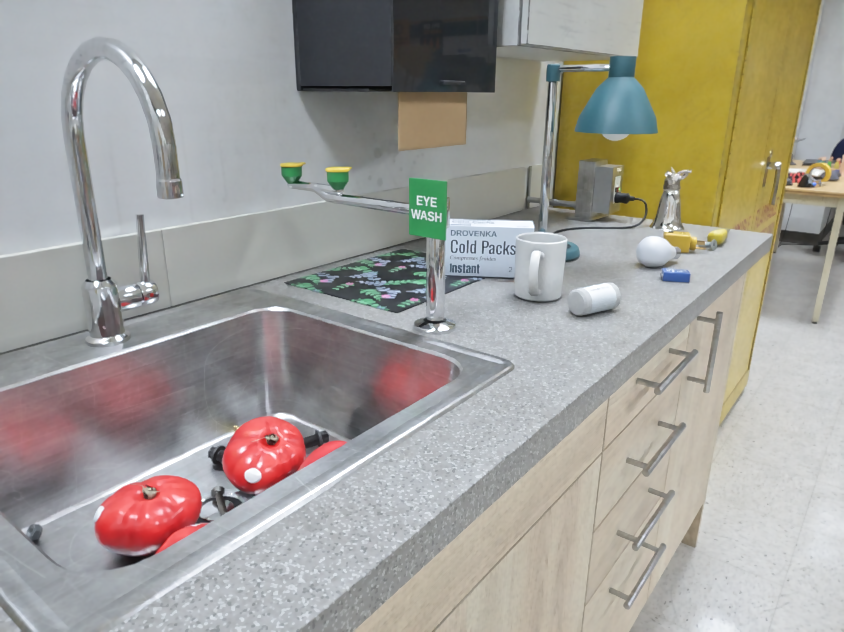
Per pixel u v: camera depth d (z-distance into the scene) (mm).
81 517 751
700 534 1856
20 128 758
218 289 1015
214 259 997
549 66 1159
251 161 1029
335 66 1000
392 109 1271
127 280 891
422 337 834
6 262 764
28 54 749
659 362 1072
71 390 747
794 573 1707
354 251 1250
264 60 1009
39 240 801
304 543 458
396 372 836
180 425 870
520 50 1262
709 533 1860
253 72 998
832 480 2120
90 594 407
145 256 834
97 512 674
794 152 5342
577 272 1158
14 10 728
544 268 968
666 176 1538
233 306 955
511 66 1586
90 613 392
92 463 780
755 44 1624
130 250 885
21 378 712
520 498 717
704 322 1284
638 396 1013
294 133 1087
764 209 2210
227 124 980
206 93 941
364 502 504
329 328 900
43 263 798
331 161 1169
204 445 903
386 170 1295
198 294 987
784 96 2074
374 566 437
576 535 908
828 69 5072
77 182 746
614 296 933
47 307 813
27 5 738
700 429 1489
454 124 1132
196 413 888
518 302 989
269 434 799
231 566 435
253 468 760
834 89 5081
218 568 433
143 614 395
